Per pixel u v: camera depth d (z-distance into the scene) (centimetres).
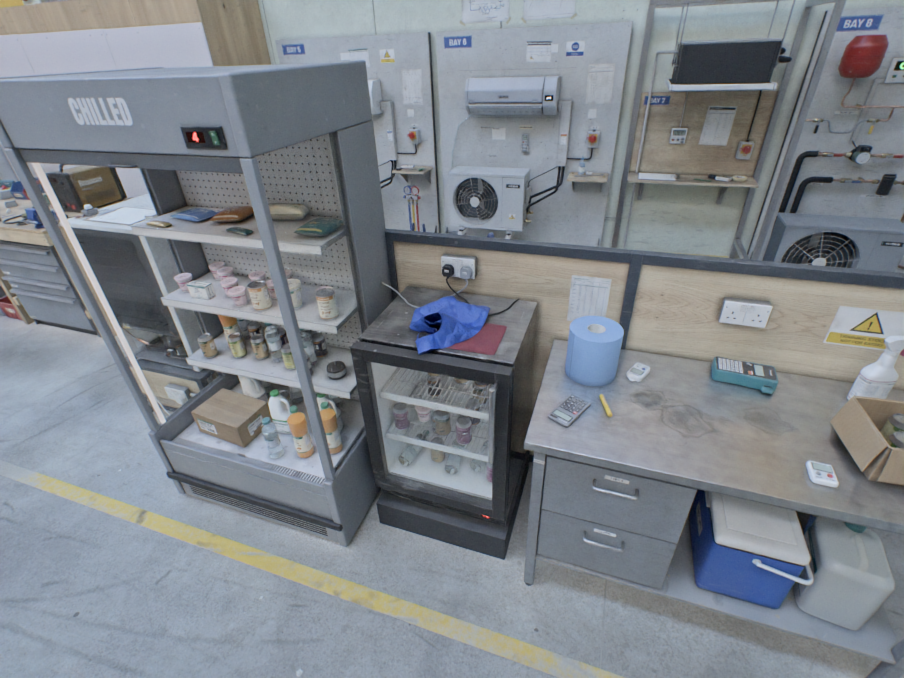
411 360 163.3
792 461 138.3
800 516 194.7
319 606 191.8
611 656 172.3
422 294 202.9
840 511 123.8
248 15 445.3
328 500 194.4
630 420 155.6
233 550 214.8
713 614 183.4
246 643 180.9
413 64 429.2
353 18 432.8
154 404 213.3
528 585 195.7
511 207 429.5
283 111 131.3
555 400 165.7
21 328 401.8
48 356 362.1
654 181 391.6
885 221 355.5
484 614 186.6
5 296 419.2
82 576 207.0
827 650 171.4
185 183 209.6
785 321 165.3
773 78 355.3
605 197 433.2
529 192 431.3
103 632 186.4
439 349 165.8
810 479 132.6
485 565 204.0
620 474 147.4
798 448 142.5
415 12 413.2
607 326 170.0
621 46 370.5
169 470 229.9
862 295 153.0
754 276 161.0
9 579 207.1
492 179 421.9
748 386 167.1
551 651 174.4
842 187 370.0
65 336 387.3
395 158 475.6
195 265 224.9
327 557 210.1
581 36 375.8
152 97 123.9
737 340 174.5
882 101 336.4
